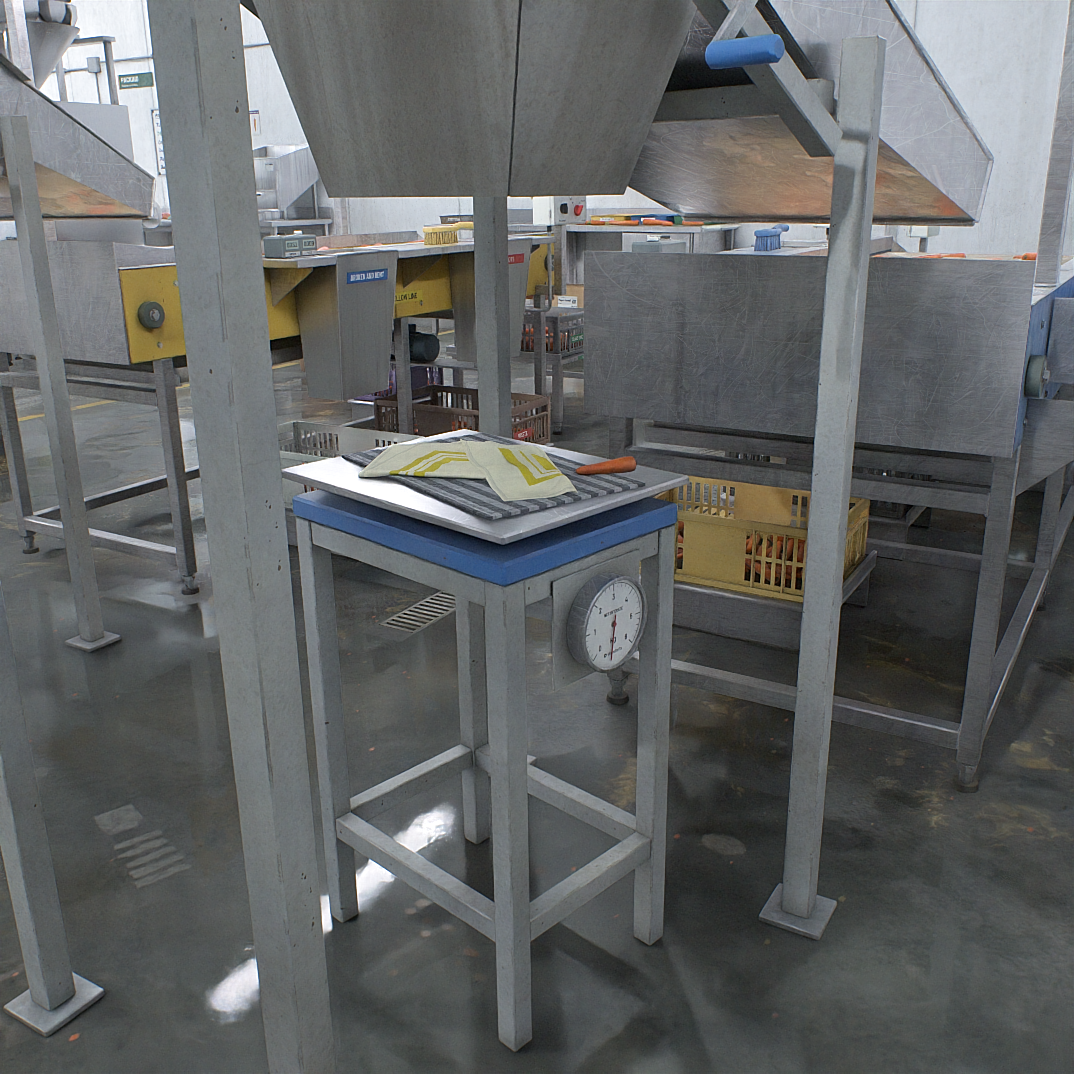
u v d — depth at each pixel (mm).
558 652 1353
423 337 4459
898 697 2478
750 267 1913
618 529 1389
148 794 2121
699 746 2275
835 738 2299
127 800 2101
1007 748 2248
